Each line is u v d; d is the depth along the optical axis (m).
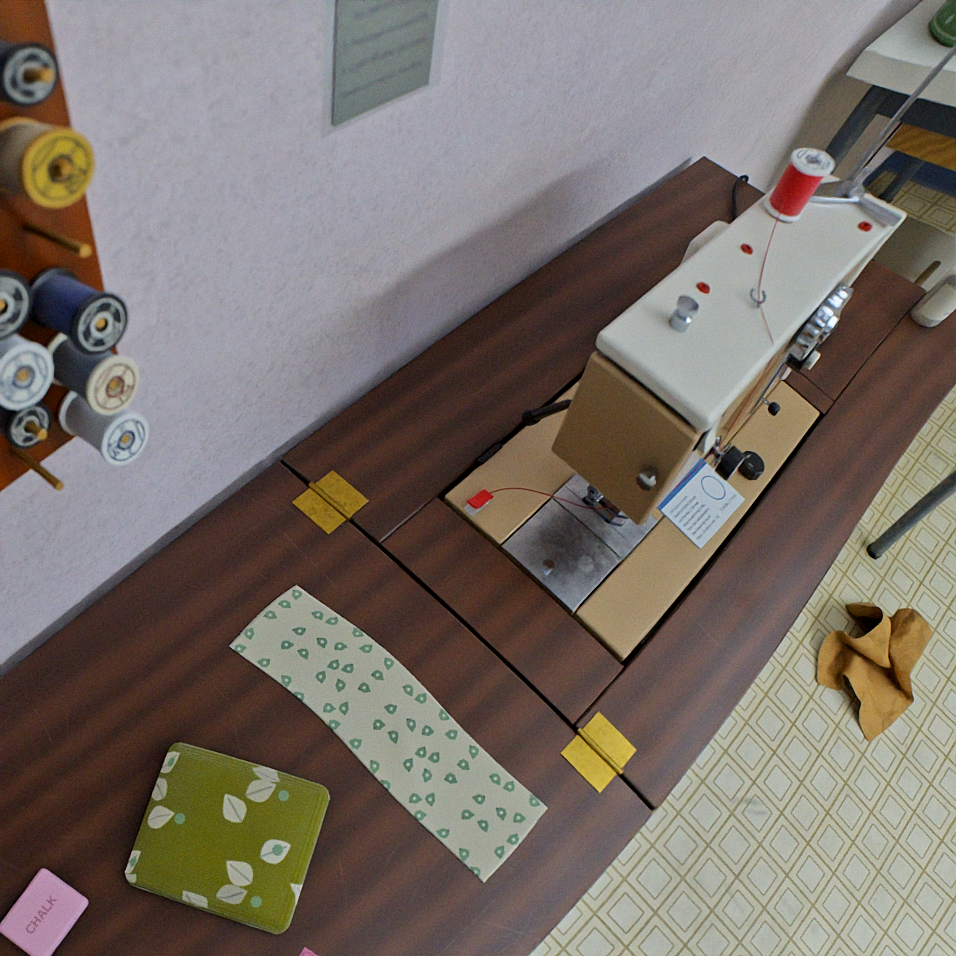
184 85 0.352
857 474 0.633
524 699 0.589
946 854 1.185
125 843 0.578
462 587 0.624
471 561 0.631
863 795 1.246
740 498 0.629
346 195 0.497
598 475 0.543
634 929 1.223
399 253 0.590
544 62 0.505
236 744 0.596
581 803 0.558
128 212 0.398
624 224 0.765
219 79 0.361
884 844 1.209
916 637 1.252
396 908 0.546
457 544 0.637
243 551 0.650
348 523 0.652
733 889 1.223
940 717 1.276
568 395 0.680
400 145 0.489
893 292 0.713
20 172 0.280
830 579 1.402
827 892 1.196
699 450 0.474
